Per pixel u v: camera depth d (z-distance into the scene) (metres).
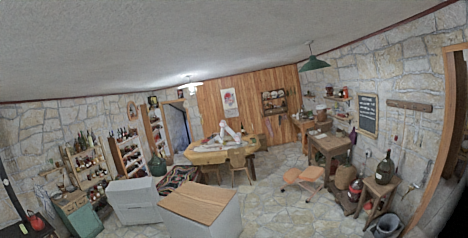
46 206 0.945
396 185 0.581
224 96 4.595
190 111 4.832
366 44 1.299
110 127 3.001
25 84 0.676
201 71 2.320
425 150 0.367
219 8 0.504
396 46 0.804
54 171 1.348
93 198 1.732
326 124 2.419
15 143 0.929
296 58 2.876
